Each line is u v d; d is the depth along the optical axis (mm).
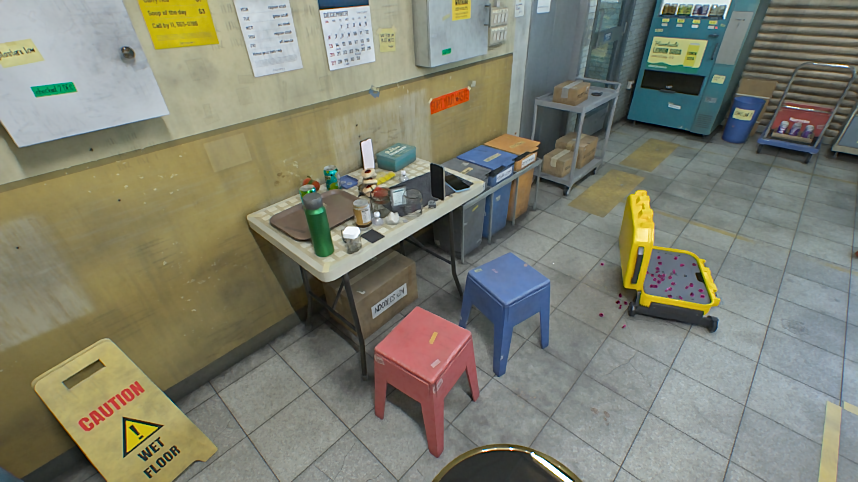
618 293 2264
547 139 3652
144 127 1296
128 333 1498
